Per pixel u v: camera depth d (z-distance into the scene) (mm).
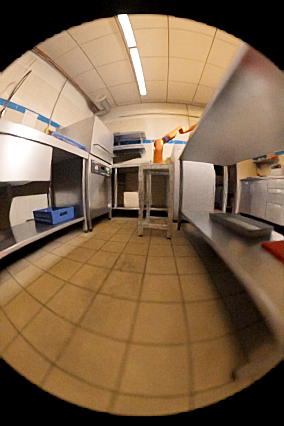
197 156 1006
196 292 429
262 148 421
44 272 472
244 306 259
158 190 2243
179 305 371
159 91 1405
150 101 1766
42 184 1063
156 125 1949
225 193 1183
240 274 224
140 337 235
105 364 116
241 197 1908
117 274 585
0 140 160
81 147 970
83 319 275
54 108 797
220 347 133
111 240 1048
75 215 1222
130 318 316
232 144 562
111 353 162
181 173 1219
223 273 523
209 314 292
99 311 331
